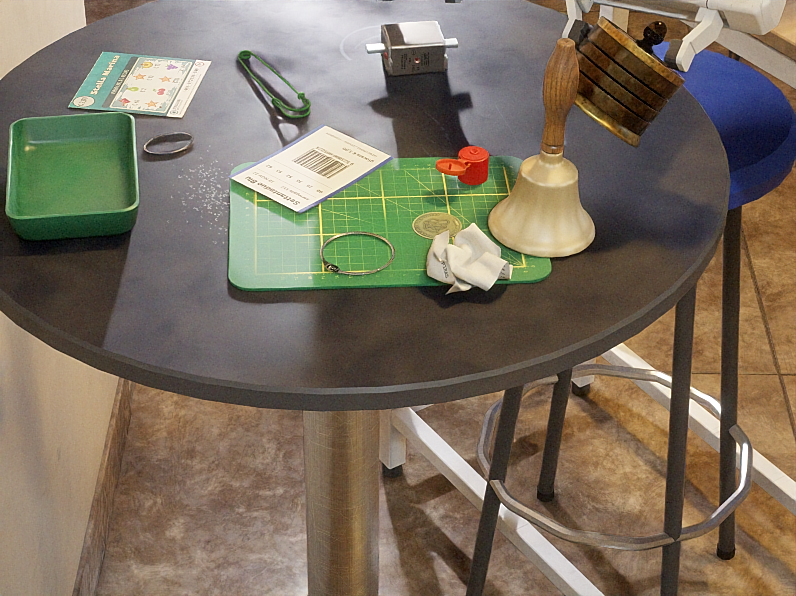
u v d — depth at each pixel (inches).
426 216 54.71
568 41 50.73
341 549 66.85
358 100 60.64
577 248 53.23
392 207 55.13
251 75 61.79
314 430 63.97
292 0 66.63
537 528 99.64
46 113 59.77
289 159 57.32
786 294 117.84
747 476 88.66
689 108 60.38
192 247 53.45
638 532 99.45
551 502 101.37
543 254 52.92
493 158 57.50
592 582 96.28
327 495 65.41
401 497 101.60
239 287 51.72
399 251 53.20
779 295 117.74
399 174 56.68
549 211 52.78
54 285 51.82
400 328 50.28
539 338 49.96
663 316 115.77
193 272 52.41
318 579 68.27
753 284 118.78
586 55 52.76
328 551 67.06
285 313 50.81
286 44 63.83
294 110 59.45
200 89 61.16
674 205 55.52
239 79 61.75
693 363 111.80
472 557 97.74
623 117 52.47
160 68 62.26
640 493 102.04
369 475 65.33
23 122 57.31
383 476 103.03
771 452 105.00
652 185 56.45
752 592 95.77
